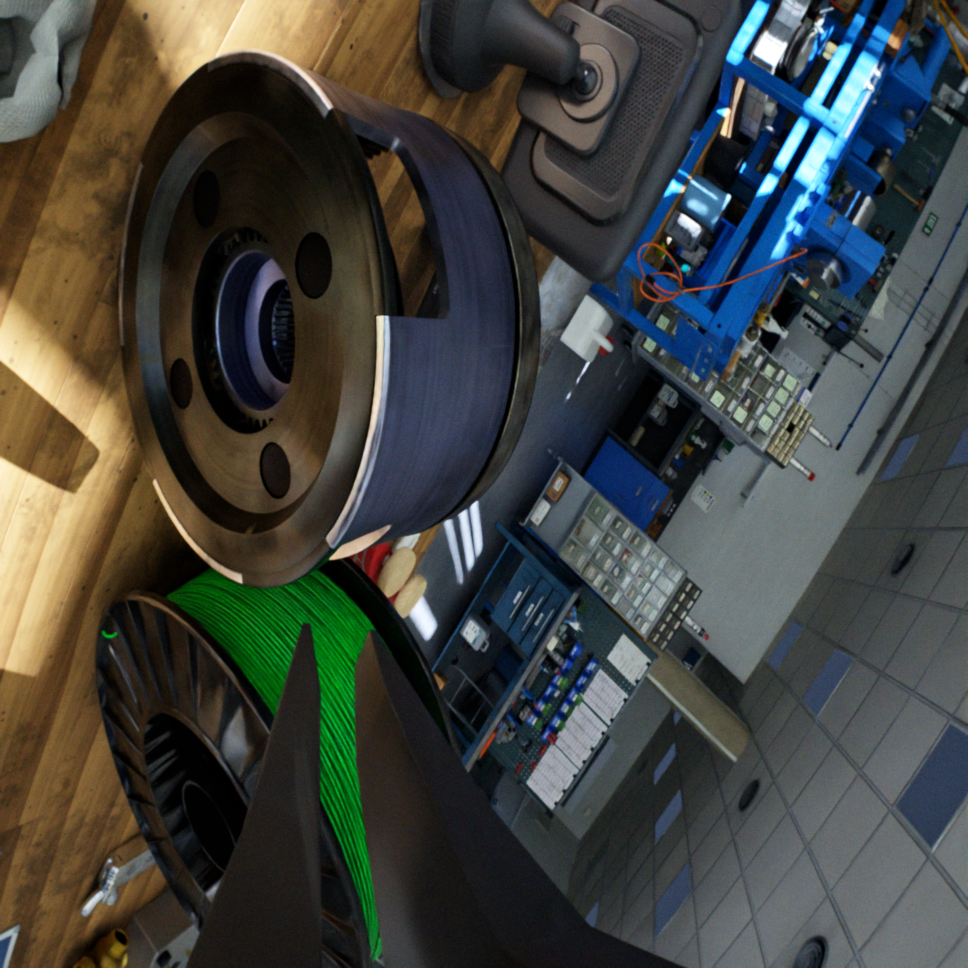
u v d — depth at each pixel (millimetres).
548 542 5463
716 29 254
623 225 290
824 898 3275
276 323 214
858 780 3700
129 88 176
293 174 160
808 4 2471
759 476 7562
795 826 4154
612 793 11104
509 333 195
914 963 2245
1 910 337
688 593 4873
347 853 233
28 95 125
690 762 7681
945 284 6860
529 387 216
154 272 201
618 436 7630
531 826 10474
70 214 182
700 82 263
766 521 7509
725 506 7685
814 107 2366
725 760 6470
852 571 6050
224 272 192
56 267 187
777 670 6593
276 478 184
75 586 270
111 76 169
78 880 412
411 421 160
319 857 72
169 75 185
